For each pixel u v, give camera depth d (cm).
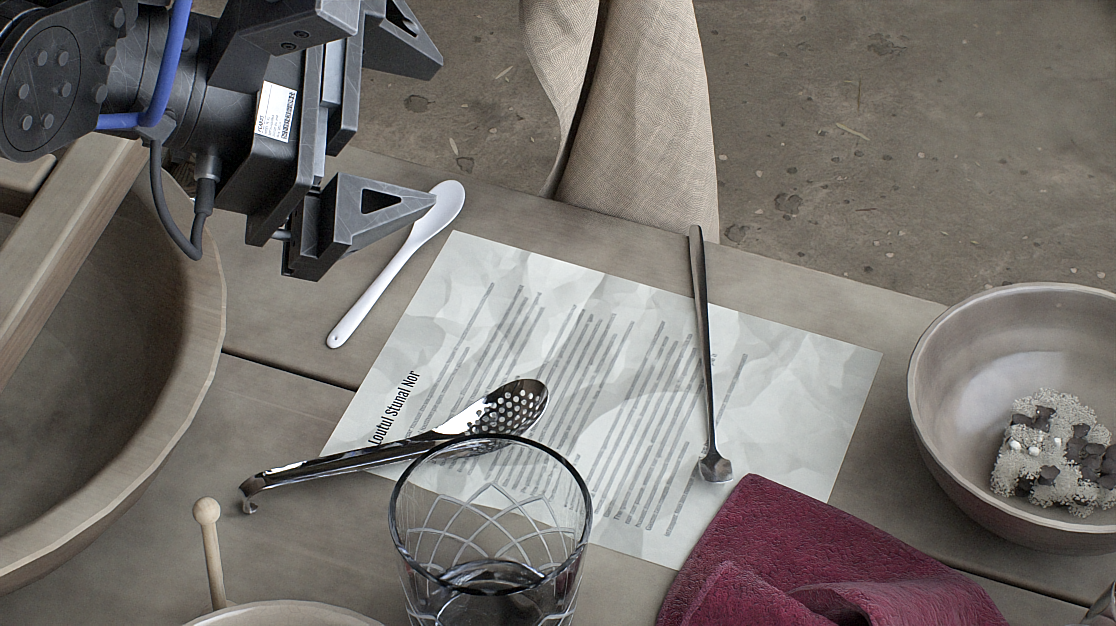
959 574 106.7
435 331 117.6
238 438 112.3
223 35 84.9
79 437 109.6
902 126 219.3
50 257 102.0
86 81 81.9
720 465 111.4
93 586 105.7
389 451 110.7
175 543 107.6
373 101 220.3
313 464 109.3
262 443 112.1
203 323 104.2
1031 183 213.9
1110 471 108.1
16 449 109.4
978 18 231.3
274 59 88.4
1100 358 112.5
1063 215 210.9
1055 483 107.7
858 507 110.0
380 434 112.6
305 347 116.7
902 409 114.5
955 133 218.7
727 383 115.5
